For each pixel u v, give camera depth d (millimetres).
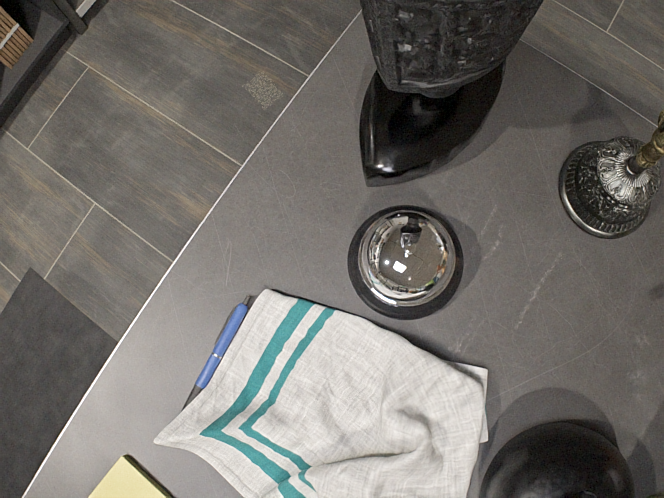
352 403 485
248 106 1550
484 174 526
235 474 479
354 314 506
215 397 491
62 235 1502
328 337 496
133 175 1526
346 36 563
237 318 501
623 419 473
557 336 493
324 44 1578
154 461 486
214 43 1598
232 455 481
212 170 1517
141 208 1505
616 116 532
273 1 1618
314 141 541
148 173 1525
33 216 1519
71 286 1471
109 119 1566
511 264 508
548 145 529
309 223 525
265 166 538
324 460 477
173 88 1575
